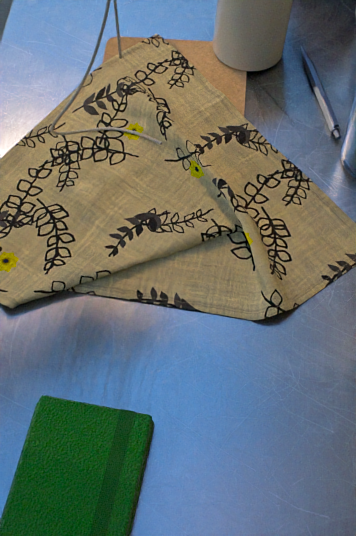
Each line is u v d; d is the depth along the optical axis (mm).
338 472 590
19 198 734
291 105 797
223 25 788
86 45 849
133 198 726
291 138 773
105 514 554
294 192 734
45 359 644
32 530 549
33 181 745
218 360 641
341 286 679
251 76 820
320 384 629
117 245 696
